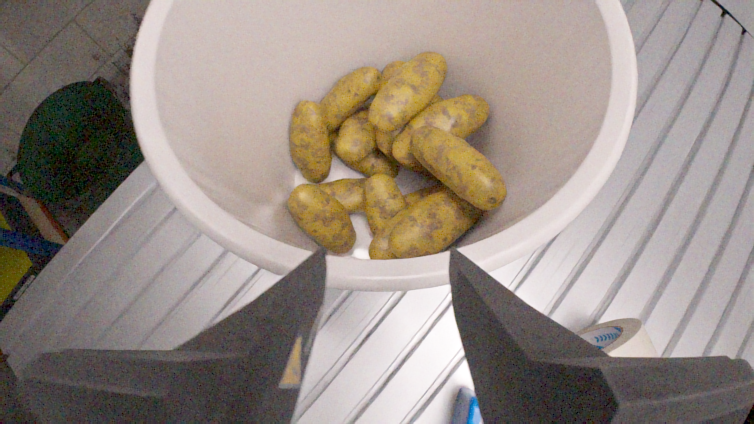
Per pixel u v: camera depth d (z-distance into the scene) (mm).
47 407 50
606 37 191
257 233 168
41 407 51
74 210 1443
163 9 210
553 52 248
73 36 1206
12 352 409
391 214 372
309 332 106
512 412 75
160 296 422
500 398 82
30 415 1211
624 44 183
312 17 329
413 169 406
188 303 418
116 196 462
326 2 322
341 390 383
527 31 269
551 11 238
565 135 222
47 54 1166
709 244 401
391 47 384
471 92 377
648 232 422
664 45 483
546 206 164
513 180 298
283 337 87
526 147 291
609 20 191
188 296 432
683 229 409
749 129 440
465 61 354
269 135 370
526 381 69
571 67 229
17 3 973
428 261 159
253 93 326
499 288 95
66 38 1189
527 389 69
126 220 452
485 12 295
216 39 262
